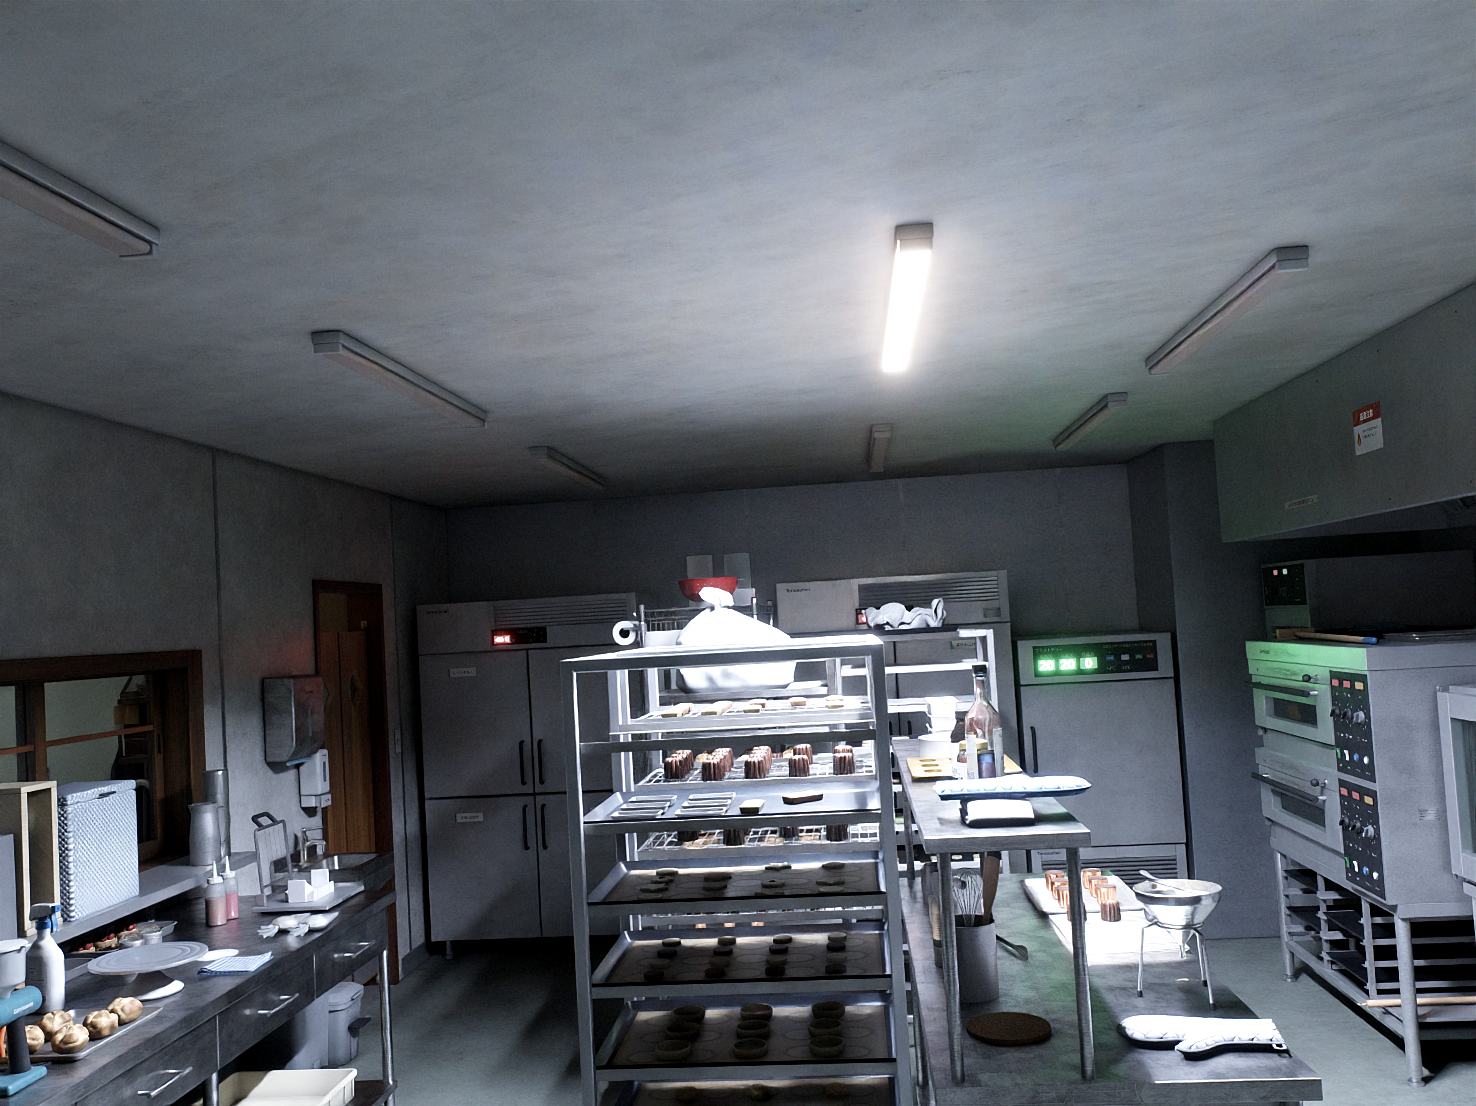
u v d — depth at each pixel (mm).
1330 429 4253
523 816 6433
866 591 6399
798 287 2912
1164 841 6175
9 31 1525
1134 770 6204
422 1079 4796
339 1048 5001
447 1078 4791
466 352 3378
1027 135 2053
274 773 5028
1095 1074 2242
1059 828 2260
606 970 2500
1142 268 2920
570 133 1936
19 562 3558
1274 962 5670
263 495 5083
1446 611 5480
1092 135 2070
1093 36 1708
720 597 4192
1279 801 5301
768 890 2409
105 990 3200
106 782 3637
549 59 1682
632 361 3613
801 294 2976
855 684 6353
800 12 1592
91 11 1489
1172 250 2784
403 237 2387
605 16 1573
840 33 1656
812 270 2776
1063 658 6260
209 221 2236
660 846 3315
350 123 1851
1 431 3516
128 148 1895
